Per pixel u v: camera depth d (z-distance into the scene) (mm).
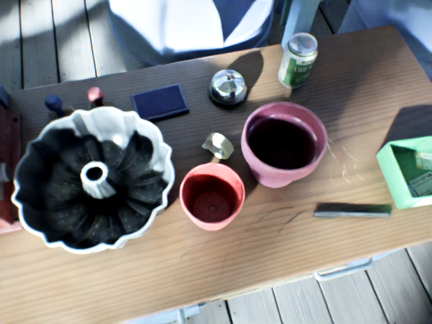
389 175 701
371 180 717
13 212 661
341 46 873
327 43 876
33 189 633
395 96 811
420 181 714
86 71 1874
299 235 664
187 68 830
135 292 613
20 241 646
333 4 2143
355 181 715
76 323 590
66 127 661
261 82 818
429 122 782
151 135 669
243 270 634
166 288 617
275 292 1418
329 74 834
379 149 749
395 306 1405
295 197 697
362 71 840
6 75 1848
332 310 1393
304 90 811
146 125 651
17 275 620
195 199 679
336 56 858
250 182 709
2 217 616
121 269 629
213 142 690
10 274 621
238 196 620
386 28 903
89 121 672
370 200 698
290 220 677
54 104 696
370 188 710
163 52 902
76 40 1966
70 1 2096
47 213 640
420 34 928
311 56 719
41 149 645
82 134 689
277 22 2067
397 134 766
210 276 628
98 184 597
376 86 822
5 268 625
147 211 670
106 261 635
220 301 1397
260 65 840
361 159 738
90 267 629
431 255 1497
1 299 603
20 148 721
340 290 1426
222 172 629
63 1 2094
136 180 693
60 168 694
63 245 550
